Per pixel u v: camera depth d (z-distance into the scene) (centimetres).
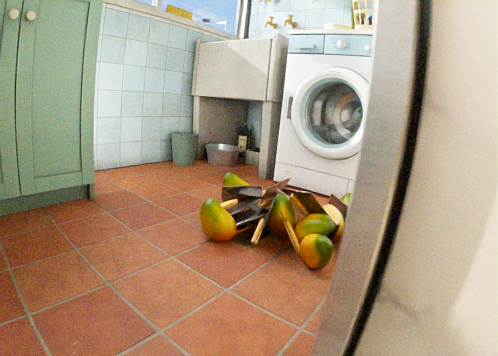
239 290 64.0
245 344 47.5
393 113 21.1
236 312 56.2
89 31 86.2
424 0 36.0
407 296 24.3
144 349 42.6
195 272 69.2
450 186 21.1
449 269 21.7
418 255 23.4
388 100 21.2
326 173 141.8
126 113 152.8
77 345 39.5
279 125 165.9
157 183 137.2
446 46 19.5
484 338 19.6
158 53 159.7
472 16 17.6
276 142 167.4
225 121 213.2
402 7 19.0
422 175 22.5
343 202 109.8
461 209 20.7
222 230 82.8
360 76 121.1
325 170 141.0
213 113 200.5
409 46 19.4
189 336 47.7
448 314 21.8
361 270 24.4
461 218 20.8
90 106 95.0
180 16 173.4
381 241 24.4
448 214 21.4
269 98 151.9
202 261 74.6
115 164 154.3
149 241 81.2
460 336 21.1
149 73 158.6
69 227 80.4
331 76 127.6
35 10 68.0
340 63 128.0
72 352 37.7
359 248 24.4
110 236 79.9
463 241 20.8
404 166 41.2
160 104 171.1
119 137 152.7
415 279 23.7
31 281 51.9
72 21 80.4
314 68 136.2
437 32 19.7
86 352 38.7
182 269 69.5
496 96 17.7
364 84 119.1
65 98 86.8
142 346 43.2
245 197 111.5
